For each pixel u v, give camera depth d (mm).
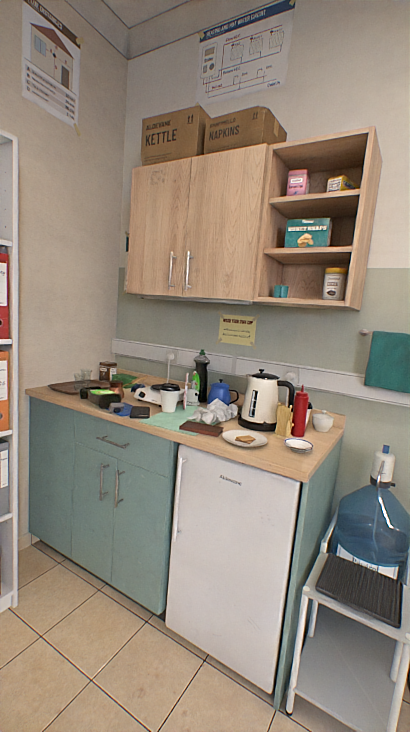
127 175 2082
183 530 1355
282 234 1556
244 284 1429
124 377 1947
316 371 1568
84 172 1873
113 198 2065
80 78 1773
